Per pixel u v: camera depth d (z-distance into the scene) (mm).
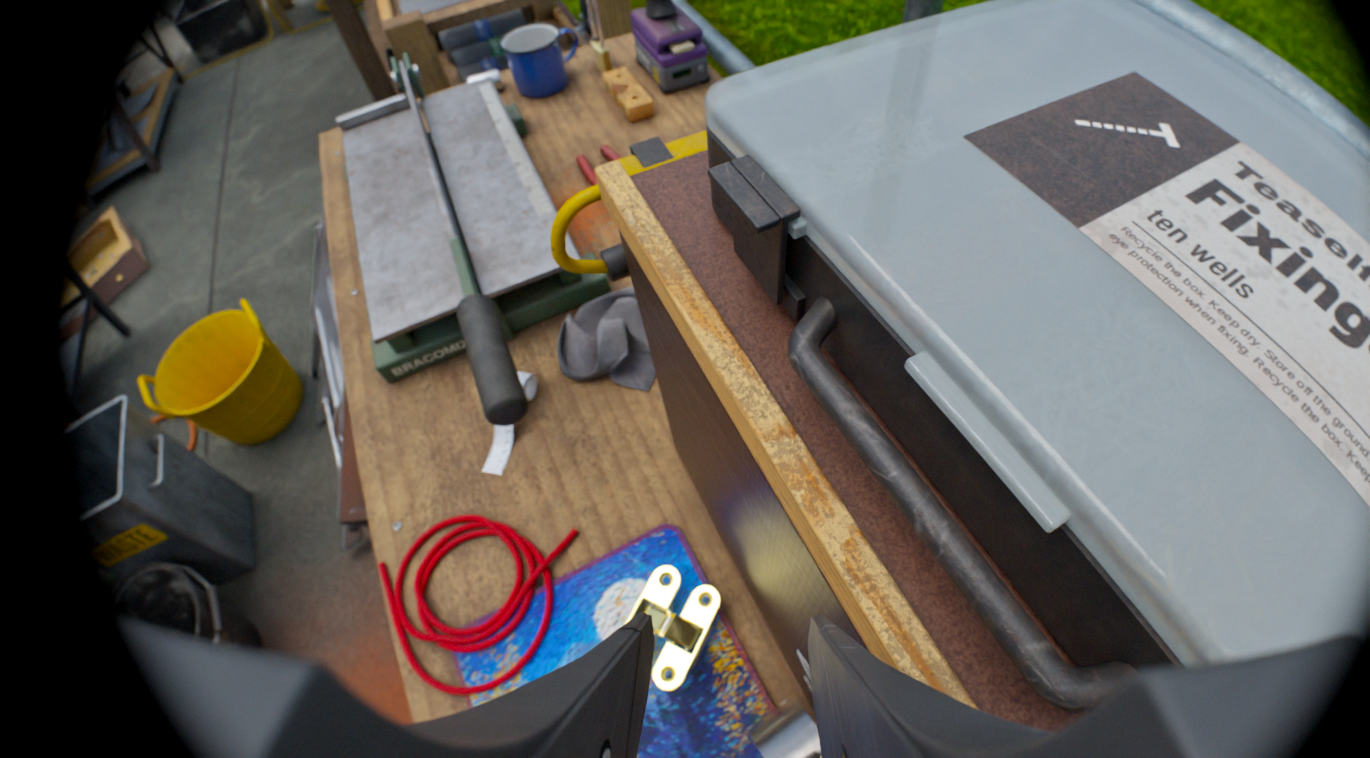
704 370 247
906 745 65
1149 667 138
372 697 1149
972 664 176
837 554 185
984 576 159
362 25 1608
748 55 7091
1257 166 212
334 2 1521
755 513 283
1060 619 168
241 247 1933
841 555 185
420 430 561
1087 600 152
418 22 960
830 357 242
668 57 830
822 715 115
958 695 161
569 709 74
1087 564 146
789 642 369
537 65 834
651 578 452
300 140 2286
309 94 2495
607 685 90
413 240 604
